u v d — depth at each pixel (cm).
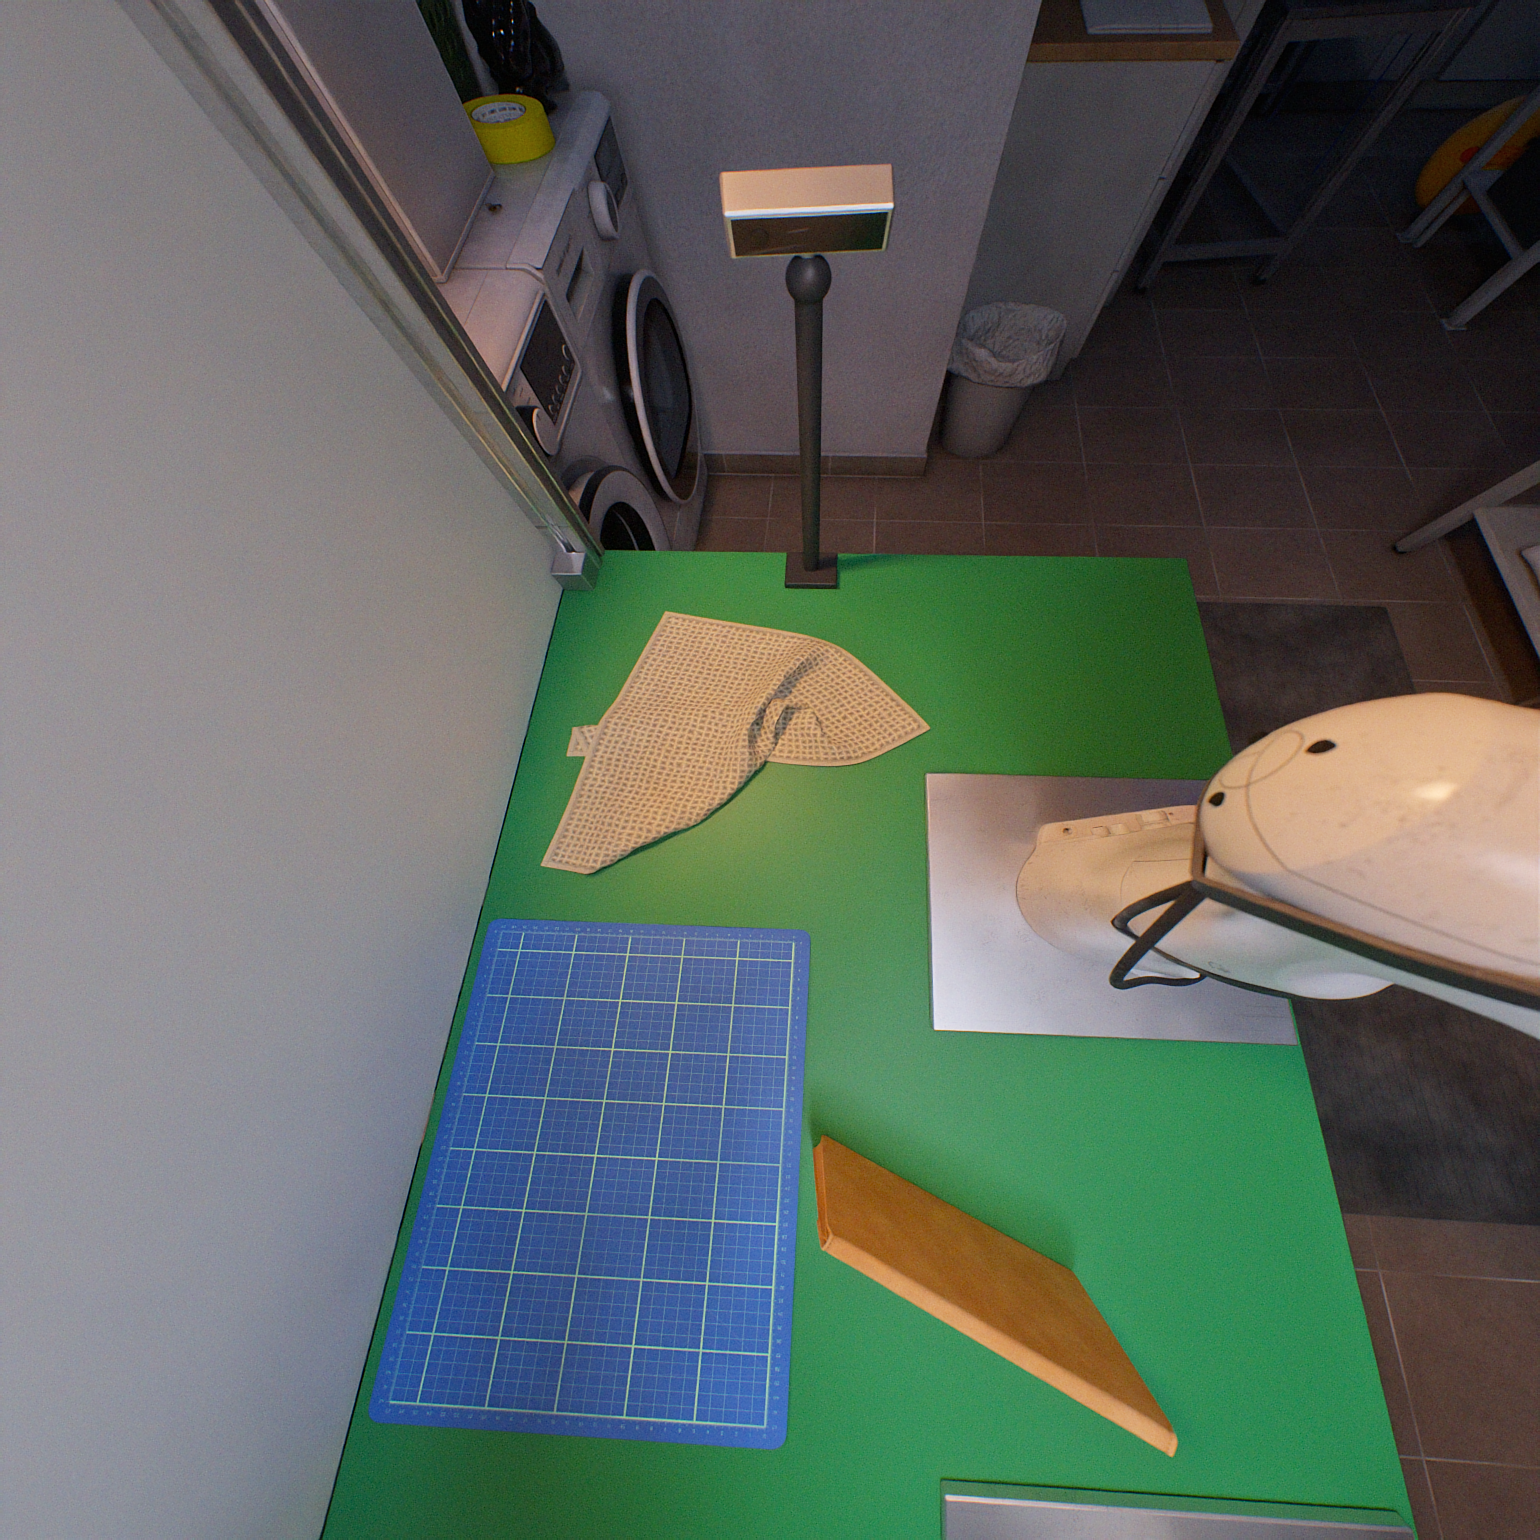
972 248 105.4
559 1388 37.9
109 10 22.1
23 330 20.2
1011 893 48.2
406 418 38.4
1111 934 37.0
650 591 61.9
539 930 48.8
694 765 53.6
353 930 36.1
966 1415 37.2
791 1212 41.2
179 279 24.9
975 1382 37.8
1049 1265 39.0
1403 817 13.6
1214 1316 38.7
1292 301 189.4
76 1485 23.3
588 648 59.4
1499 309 185.7
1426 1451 88.5
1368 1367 37.6
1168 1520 34.4
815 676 57.2
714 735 54.4
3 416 19.8
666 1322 39.1
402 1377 38.3
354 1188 37.1
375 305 34.0
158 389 24.3
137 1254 25.1
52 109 20.7
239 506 27.9
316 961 33.5
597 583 62.5
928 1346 38.5
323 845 33.6
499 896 50.2
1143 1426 27.9
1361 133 154.6
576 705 57.0
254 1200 30.4
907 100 85.8
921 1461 36.4
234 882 28.5
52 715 21.5
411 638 39.9
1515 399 170.7
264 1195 30.9
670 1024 45.9
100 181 22.1
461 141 69.6
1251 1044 44.7
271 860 30.4
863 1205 35.6
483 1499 36.2
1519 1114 104.1
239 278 27.4
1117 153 122.3
